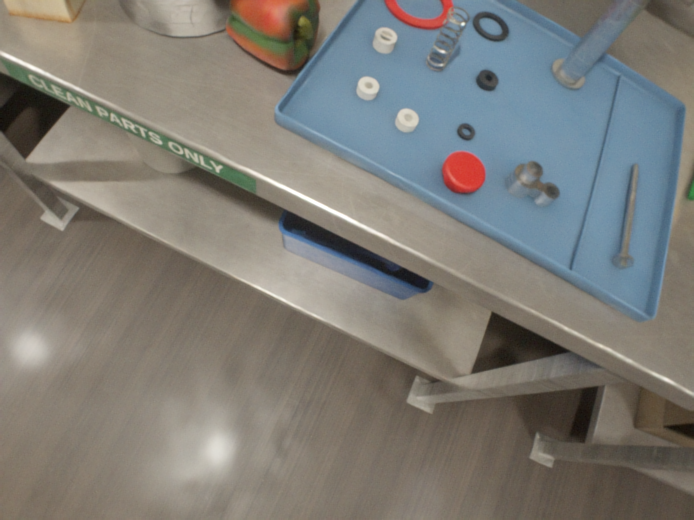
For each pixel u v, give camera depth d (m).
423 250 0.409
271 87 0.436
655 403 1.033
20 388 1.048
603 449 0.989
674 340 0.430
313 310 1.018
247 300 1.228
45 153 1.018
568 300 0.421
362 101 0.445
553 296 0.419
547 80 0.506
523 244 0.408
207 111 0.415
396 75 0.464
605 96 0.518
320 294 1.033
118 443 1.056
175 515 1.029
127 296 1.172
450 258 0.412
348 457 1.146
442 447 1.196
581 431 1.281
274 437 1.129
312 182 0.411
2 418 1.018
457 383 0.980
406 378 1.239
